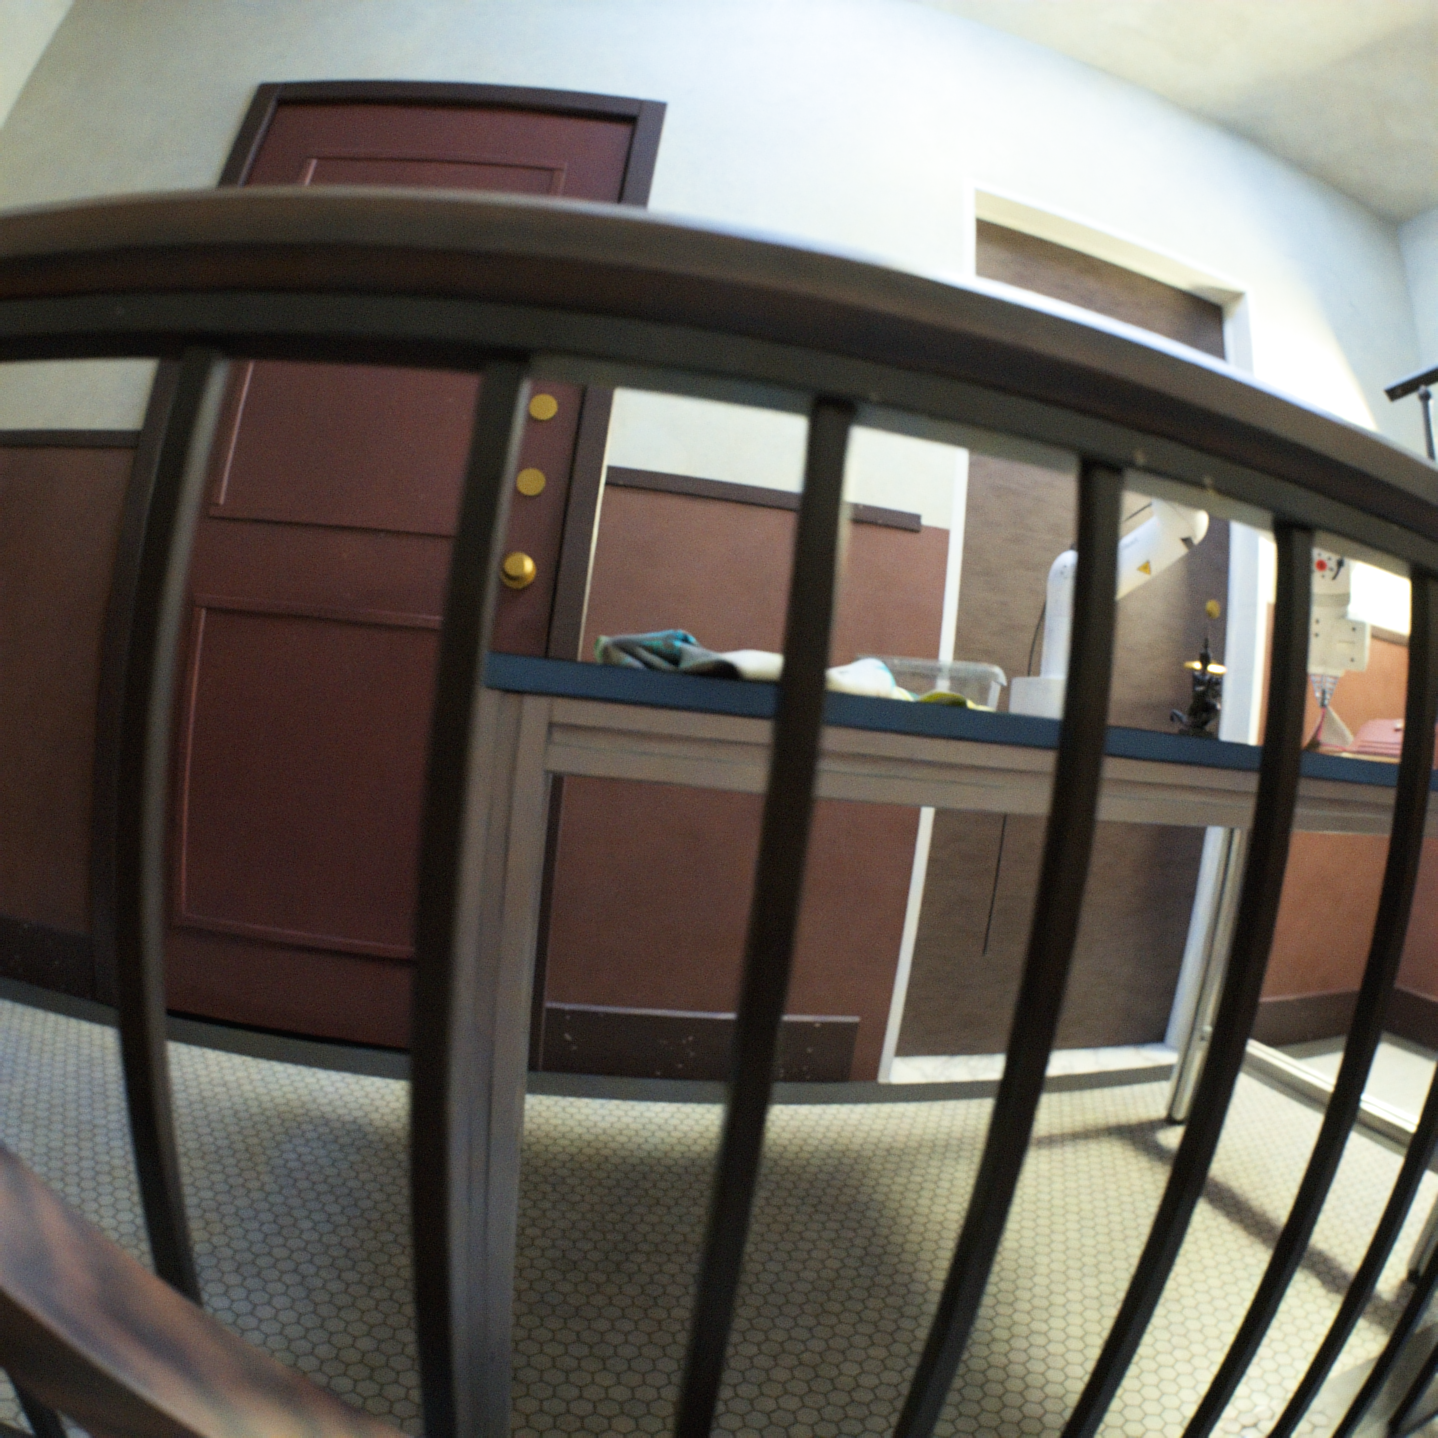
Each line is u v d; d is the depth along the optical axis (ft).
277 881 4.628
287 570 4.599
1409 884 1.199
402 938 4.755
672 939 4.967
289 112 4.445
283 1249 2.628
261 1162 3.210
